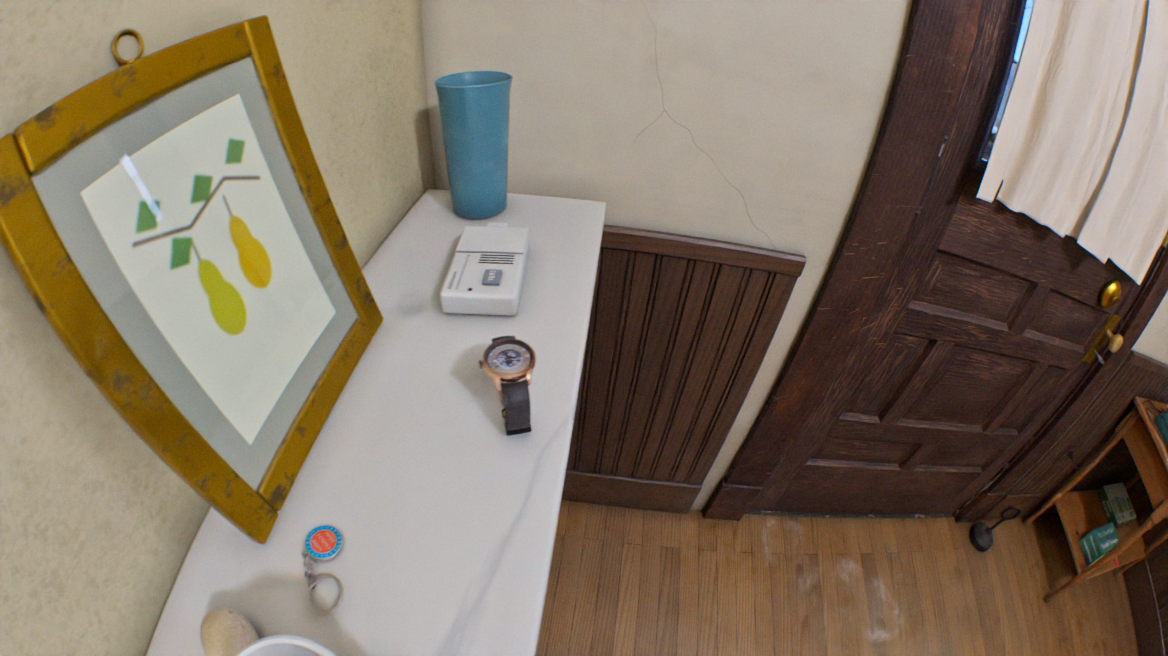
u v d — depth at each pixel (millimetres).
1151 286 496
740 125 603
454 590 284
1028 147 470
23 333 133
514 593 285
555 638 1080
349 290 408
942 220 628
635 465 1211
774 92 557
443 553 303
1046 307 680
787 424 1006
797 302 800
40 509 140
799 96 553
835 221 676
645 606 1148
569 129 650
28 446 136
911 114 505
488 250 518
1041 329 724
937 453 1067
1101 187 438
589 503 1377
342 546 298
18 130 94
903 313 778
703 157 649
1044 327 717
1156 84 220
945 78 449
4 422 119
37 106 108
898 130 528
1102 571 787
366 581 281
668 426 1078
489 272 481
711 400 997
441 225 617
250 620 246
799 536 1289
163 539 248
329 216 371
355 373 418
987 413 928
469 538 312
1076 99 360
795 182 646
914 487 1185
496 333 465
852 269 708
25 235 112
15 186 101
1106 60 281
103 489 195
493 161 570
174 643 217
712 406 1010
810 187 646
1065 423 856
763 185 661
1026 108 439
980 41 404
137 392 191
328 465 345
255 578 269
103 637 168
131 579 209
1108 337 657
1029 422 917
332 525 309
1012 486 1129
